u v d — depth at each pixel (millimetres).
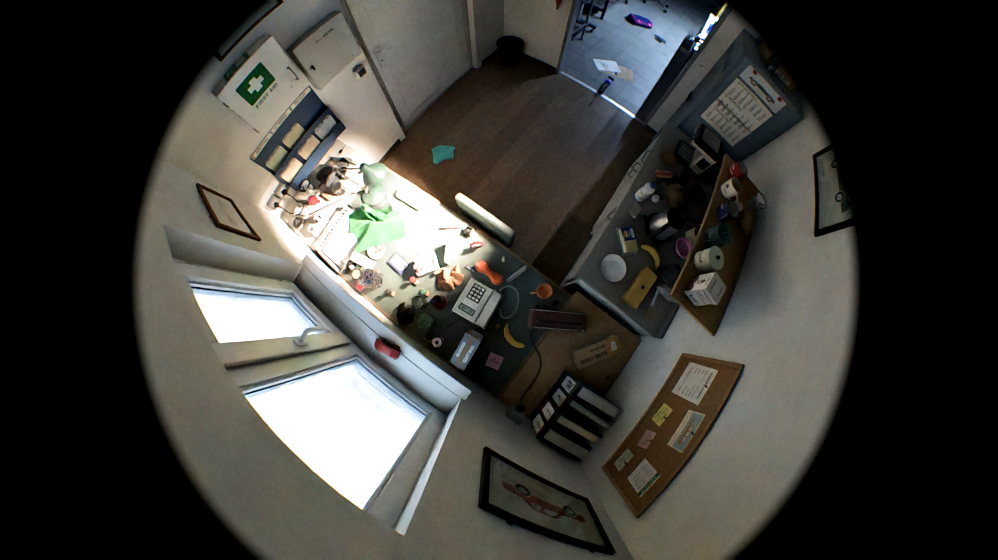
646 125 2457
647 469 826
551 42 2171
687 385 958
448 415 1200
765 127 970
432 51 1916
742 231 988
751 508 319
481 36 2143
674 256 1489
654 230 1429
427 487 519
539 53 2415
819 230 514
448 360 1602
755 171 1151
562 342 1610
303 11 701
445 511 469
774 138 966
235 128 901
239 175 1131
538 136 2496
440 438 882
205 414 236
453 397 1235
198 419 215
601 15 2615
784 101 695
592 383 1589
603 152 2485
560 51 2233
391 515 470
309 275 1281
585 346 1564
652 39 2683
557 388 1494
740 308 895
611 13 2728
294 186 1579
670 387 1060
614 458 1061
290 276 1234
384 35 1381
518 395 1585
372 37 1313
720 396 739
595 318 1621
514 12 1971
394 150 2489
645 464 858
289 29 733
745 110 1007
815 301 478
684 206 1448
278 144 1279
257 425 328
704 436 691
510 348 1608
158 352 205
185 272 499
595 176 2462
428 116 2520
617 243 1495
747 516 310
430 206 1677
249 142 1061
